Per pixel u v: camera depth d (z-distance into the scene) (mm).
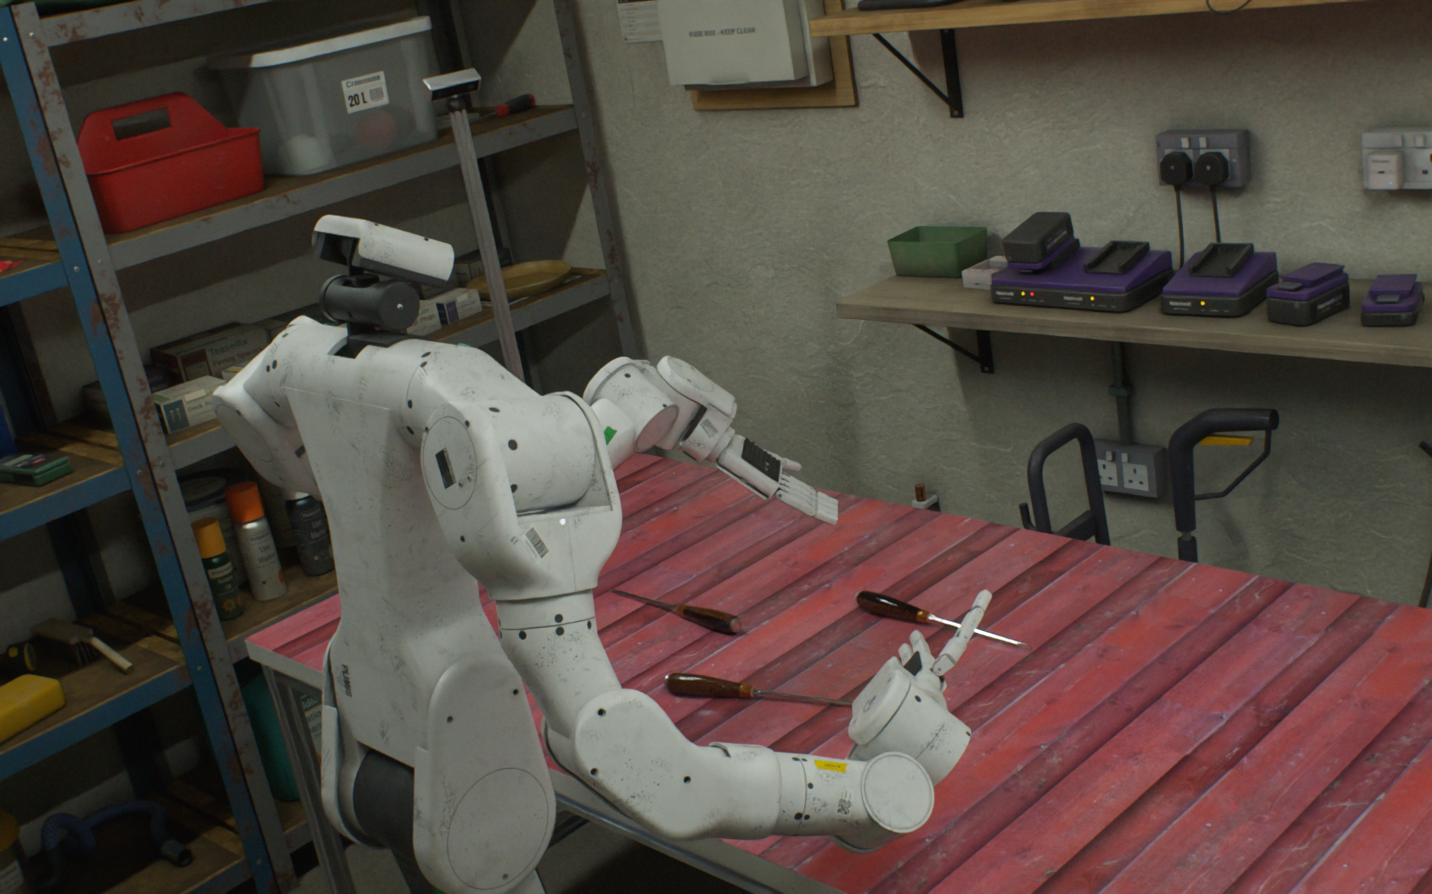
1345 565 2846
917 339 3317
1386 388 2680
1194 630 2073
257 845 3250
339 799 1771
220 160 3112
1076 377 3087
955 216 3143
